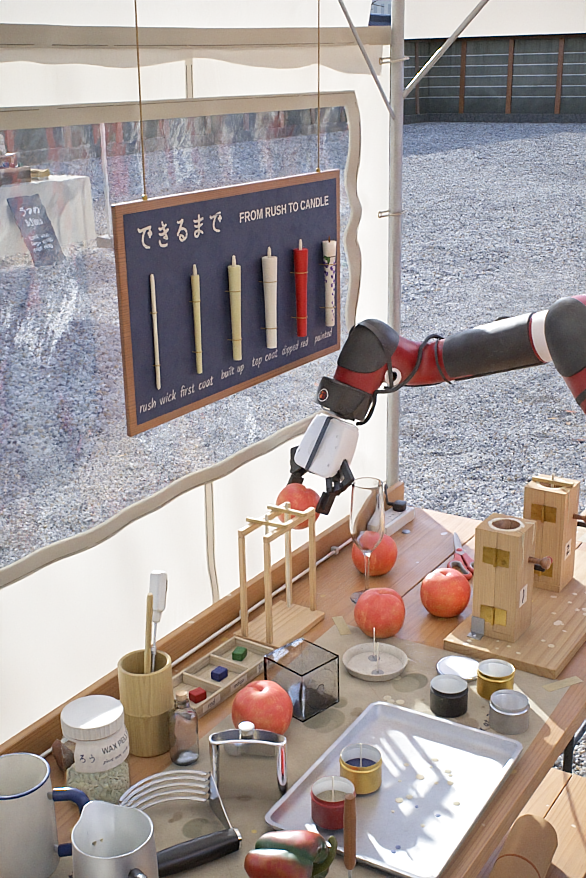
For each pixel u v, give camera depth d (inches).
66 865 50.76
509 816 54.02
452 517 89.18
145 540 70.03
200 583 75.78
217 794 52.99
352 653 67.97
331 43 78.69
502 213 518.36
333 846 47.46
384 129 85.66
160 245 64.16
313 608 73.06
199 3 68.11
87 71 59.56
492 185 641.36
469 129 1196.98
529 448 201.16
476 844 51.63
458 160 807.70
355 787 54.98
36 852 49.12
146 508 69.25
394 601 69.39
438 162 799.88
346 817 42.76
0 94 54.91
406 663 66.19
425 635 70.72
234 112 71.07
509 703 61.73
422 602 72.91
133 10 63.73
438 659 67.81
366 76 82.98
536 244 425.05
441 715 61.75
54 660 64.12
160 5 65.54
